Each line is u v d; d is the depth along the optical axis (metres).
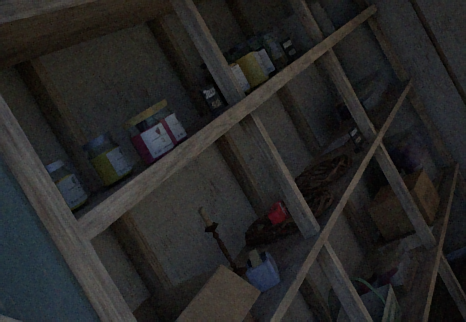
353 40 3.973
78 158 1.941
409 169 3.679
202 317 1.506
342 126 3.477
